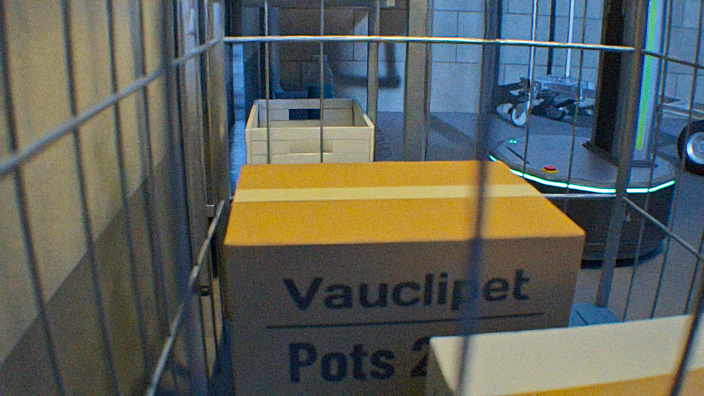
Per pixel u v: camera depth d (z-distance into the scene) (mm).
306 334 676
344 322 675
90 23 773
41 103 628
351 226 679
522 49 3625
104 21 831
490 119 163
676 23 3592
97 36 804
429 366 609
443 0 3512
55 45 660
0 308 527
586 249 1601
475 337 608
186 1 1262
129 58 964
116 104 437
